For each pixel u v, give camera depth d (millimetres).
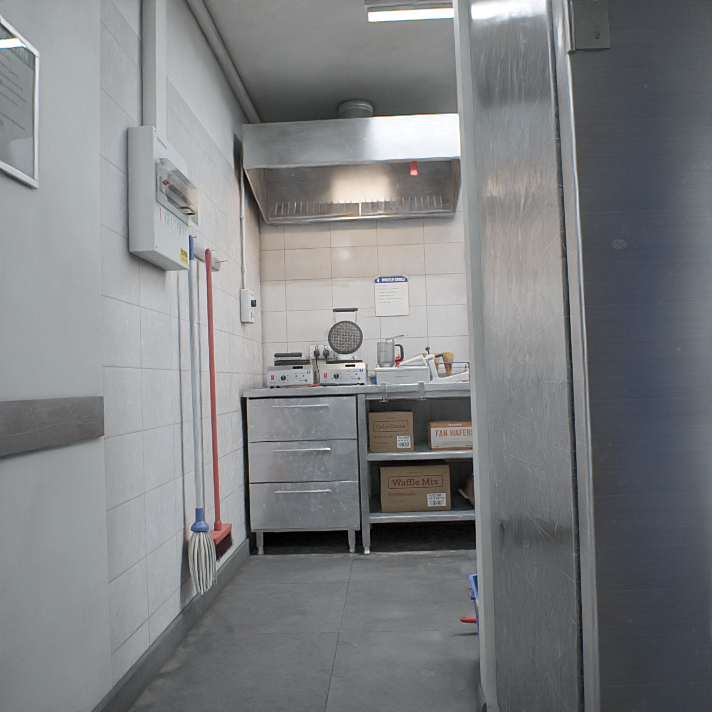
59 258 1562
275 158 3458
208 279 2746
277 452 3474
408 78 3583
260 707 1826
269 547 3660
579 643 867
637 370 812
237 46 3168
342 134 3448
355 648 2223
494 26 1293
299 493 3461
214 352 2985
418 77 3574
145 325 2125
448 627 2383
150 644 2047
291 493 3463
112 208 1887
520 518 1226
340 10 2887
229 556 3112
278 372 3654
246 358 3674
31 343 1423
